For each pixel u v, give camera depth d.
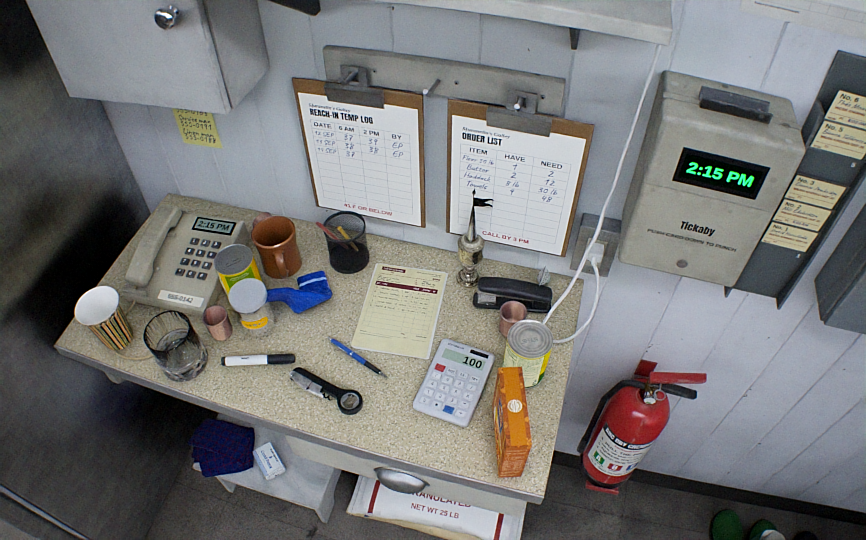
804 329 1.093
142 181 1.363
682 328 1.204
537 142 0.919
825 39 0.679
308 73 0.990
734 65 0.755
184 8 0.767
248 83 0.942
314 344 1.085
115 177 1.285
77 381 1.284
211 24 0.802
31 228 1.067
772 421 1.363
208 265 1.147
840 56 0.683
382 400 1.011
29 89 0.981
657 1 0.564
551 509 1.771
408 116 0.953
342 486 1.831
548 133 0.893
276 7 0.902
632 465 1.393
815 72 0.718
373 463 1.025
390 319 1.118
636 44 0.783
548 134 0.895
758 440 1.446
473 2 0.565
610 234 1.016
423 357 1.064
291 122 1.088
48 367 1.182
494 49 0.859
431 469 0.930
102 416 1.396
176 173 1.301
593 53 0.815
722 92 0.729
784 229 0.897
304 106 0.997
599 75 0.839
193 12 0.768
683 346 1.247
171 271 1.148
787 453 1.456
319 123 1.017
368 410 0.999
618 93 0.852
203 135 1.175
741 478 1.628
